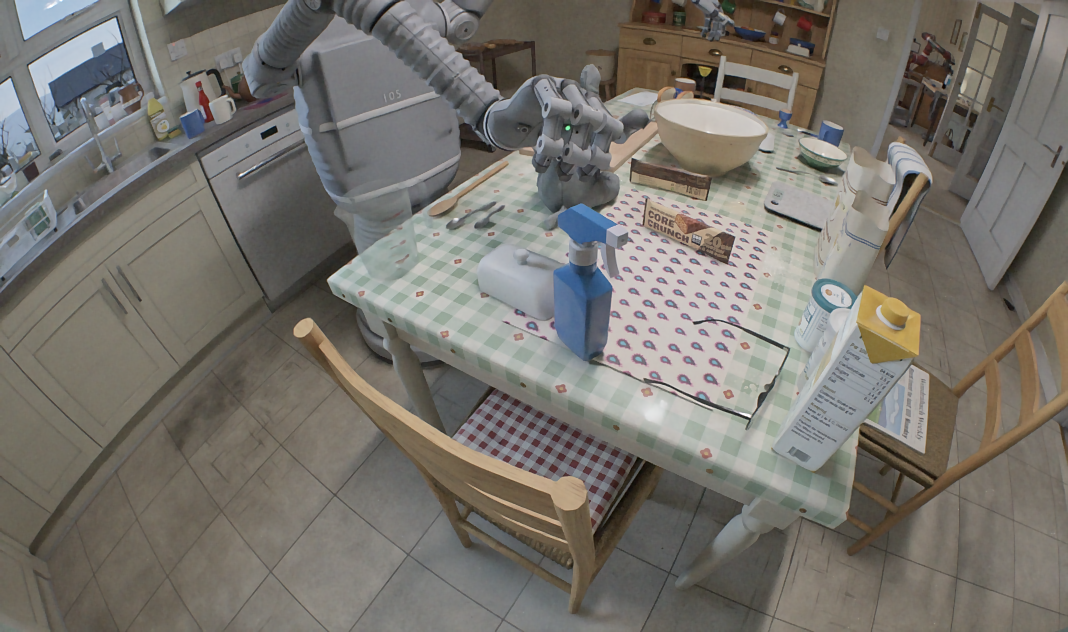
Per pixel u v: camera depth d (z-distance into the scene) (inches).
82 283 34.20
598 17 118.92
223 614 35.00
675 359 22.77
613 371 22.45
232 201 52.24
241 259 57.93
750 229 31.95
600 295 19.38
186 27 43.74
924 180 31.91
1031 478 43.04
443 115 44.76
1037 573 32.73
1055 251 57.66
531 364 22.80
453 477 19.40
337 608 37.88
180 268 48.55
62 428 34.41
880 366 12.75
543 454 30.65
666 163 40.49
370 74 35.96
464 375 60.30
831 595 38.00
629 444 25.48
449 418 55.37
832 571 39.89
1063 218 54.73
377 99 38.16
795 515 20.25
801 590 38.91
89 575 32.95
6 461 25.16
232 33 52.19
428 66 23.37
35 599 22.40
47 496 31.89
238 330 63.97
